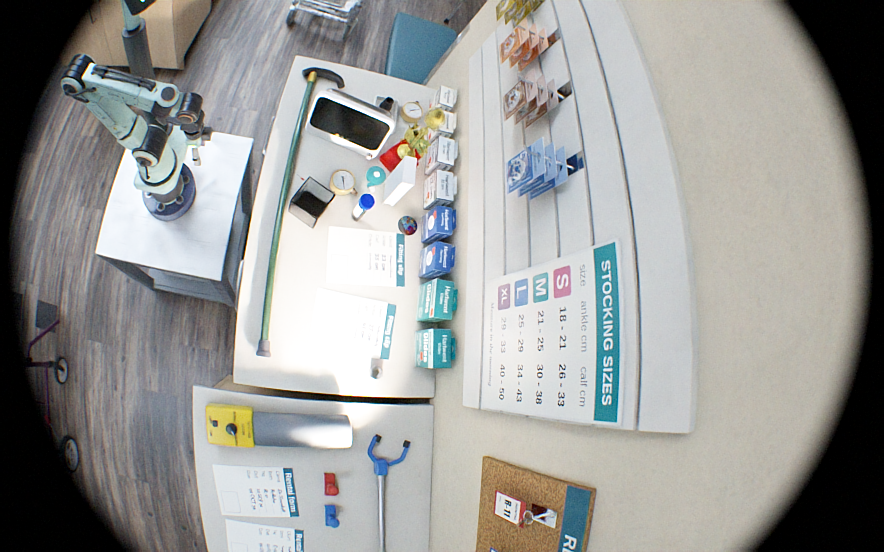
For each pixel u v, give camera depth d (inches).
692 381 14.12
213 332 60.07
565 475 20.60
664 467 14.63
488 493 26.27
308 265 35.99
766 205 12.22
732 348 13.07
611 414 17.65
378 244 39.43
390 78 44.65
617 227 19.93
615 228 20.06
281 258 34.98
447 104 43.10
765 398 10.82
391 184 38.63
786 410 9.64
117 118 20.37
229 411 27.62
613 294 19.25
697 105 15.88
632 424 16.51
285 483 29.89
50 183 46.79
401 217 41.06
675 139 17.34
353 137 38.26
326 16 76.14
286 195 35.54
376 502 33.03
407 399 44.86
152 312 55.34
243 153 40.84
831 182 8.87
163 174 28.80
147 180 28.49
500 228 30.91
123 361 50.41
